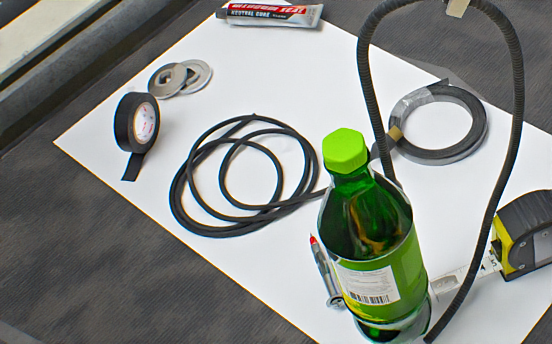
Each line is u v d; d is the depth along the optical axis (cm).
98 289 74.5
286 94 87.5
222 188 79.7
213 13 96.9
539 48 88.5
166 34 95.4
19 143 86.8
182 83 88.4
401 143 80.6
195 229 77.0
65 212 80.4
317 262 73.1
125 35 94.6
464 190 77.7
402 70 88.2
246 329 70.8
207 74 89.6
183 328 71.3
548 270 71.6
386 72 88.2
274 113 86.0
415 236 59.5
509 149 63.0
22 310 73.8
